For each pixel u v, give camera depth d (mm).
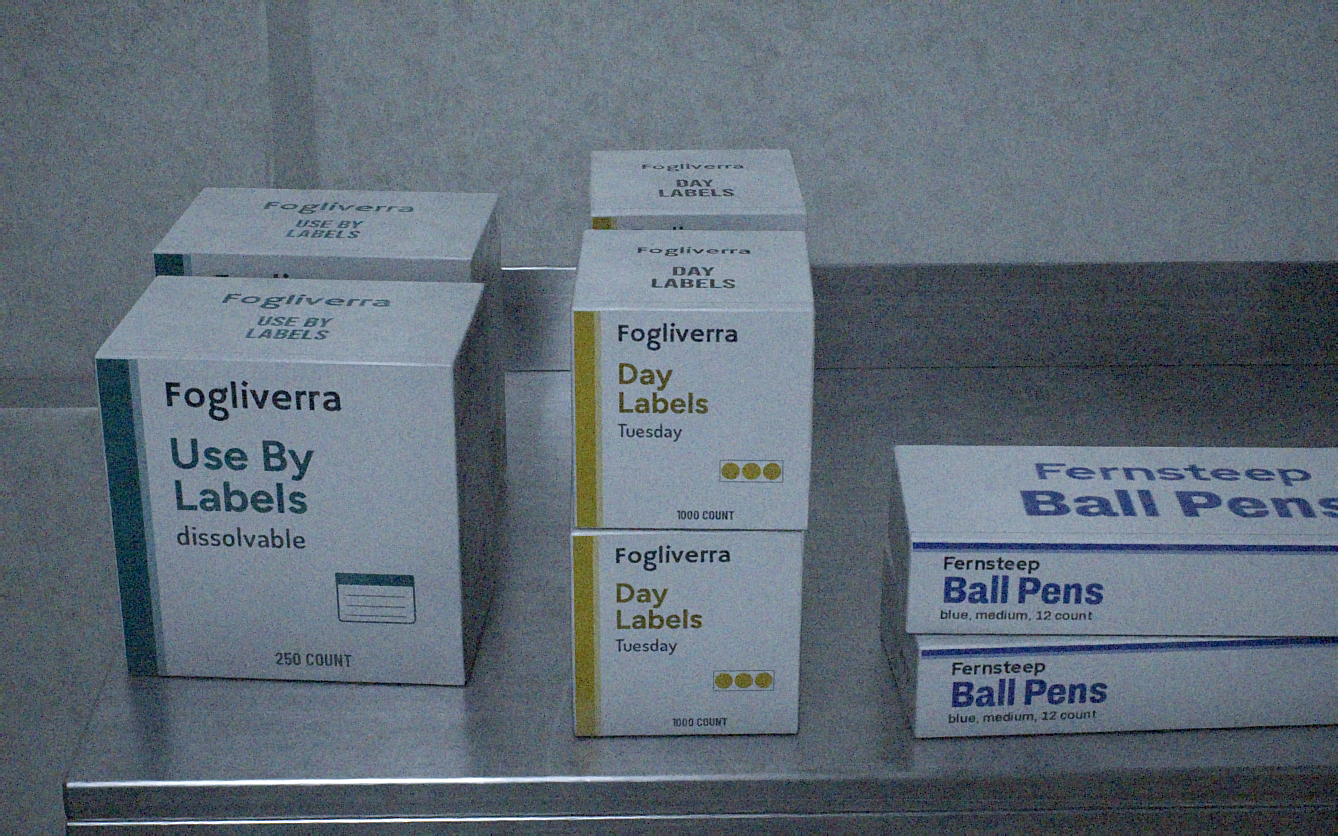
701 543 587
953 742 607
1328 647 605
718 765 596
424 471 607
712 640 598
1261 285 838
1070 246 836
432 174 819
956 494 615
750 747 604
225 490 613
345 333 615
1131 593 596
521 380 836
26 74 801
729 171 664
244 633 630
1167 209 832
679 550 587
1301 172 828
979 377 840
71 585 878
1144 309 841
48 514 867
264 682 635
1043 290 837
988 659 600
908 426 798
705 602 593
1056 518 602
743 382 569
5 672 892
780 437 575
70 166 814
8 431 853
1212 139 822
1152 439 789
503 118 812
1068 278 835
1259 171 827
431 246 680
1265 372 845
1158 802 598
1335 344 848
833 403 817
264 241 683
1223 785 597
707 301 566
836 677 638
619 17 799
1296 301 841
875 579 692
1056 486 620
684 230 616
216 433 607
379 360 597
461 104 809
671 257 596
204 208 712
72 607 882
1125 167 825
